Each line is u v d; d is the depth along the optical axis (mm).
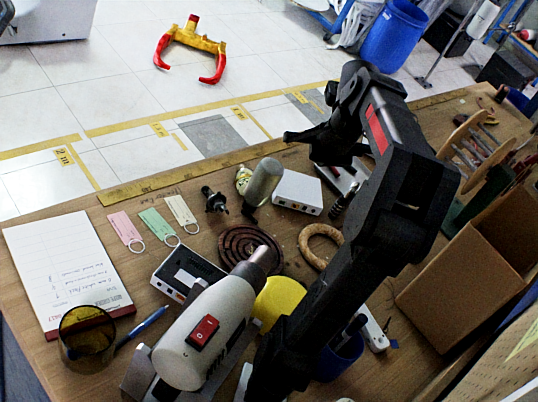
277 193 1096
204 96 2803
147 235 938
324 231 1102
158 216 974
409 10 3739
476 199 1244
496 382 532
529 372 449
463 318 948
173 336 636
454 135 1171
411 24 3495
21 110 2240
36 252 818
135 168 2274
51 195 2009
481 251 887
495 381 541
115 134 2365
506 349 667
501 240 1130
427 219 557
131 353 779
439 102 1760
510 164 1547
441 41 4560
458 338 966
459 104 1824
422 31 3609
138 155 2332
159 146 2421
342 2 3889
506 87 1964
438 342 1003
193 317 658
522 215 1079
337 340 852
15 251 803
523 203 1070
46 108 2307
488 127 1798
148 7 3225
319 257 1041
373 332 960
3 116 2176
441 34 4539
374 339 951
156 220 966
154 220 964
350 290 619
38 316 749
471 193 1451
